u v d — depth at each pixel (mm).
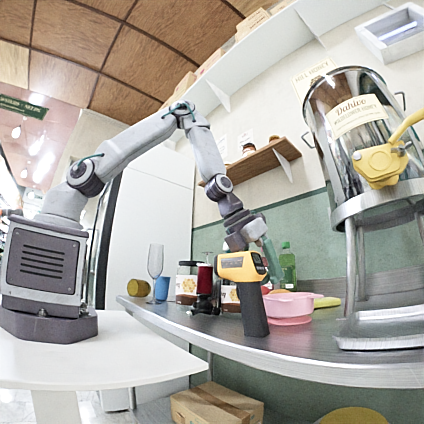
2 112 1999
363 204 314
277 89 1054
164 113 442
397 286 430
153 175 1236
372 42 496
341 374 130
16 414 310
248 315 291
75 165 348
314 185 771
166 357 262
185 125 436
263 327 277
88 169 361
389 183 272
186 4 1276
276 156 856
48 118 2539
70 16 1086
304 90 890
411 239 437
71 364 168
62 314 248
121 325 417
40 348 175
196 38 1699
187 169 1454
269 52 1036
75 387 127
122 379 169
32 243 240
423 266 377
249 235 352
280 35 898
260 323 278
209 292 452
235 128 1287
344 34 700
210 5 1300
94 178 374
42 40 1216
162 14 1364
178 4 1268
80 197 373
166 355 270
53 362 154
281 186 904
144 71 2091
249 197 1047
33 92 1915
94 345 256
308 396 513
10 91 1697
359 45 631
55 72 1745
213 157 411
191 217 1370
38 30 1068
